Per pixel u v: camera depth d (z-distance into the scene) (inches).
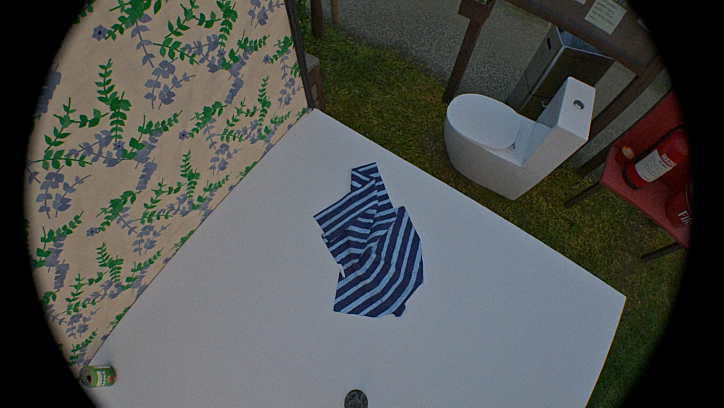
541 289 33.39
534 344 30.96
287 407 28.74
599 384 56.92
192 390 29.12
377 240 34.77
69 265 22.40
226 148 33.45
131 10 17.00
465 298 33.15
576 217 73.24
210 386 29.37
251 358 30.64
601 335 30.99
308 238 36.03
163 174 27.47
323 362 30.57
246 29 26.47
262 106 34.82
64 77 15.36
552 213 73.66
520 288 33.50
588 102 49.96
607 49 48.46
